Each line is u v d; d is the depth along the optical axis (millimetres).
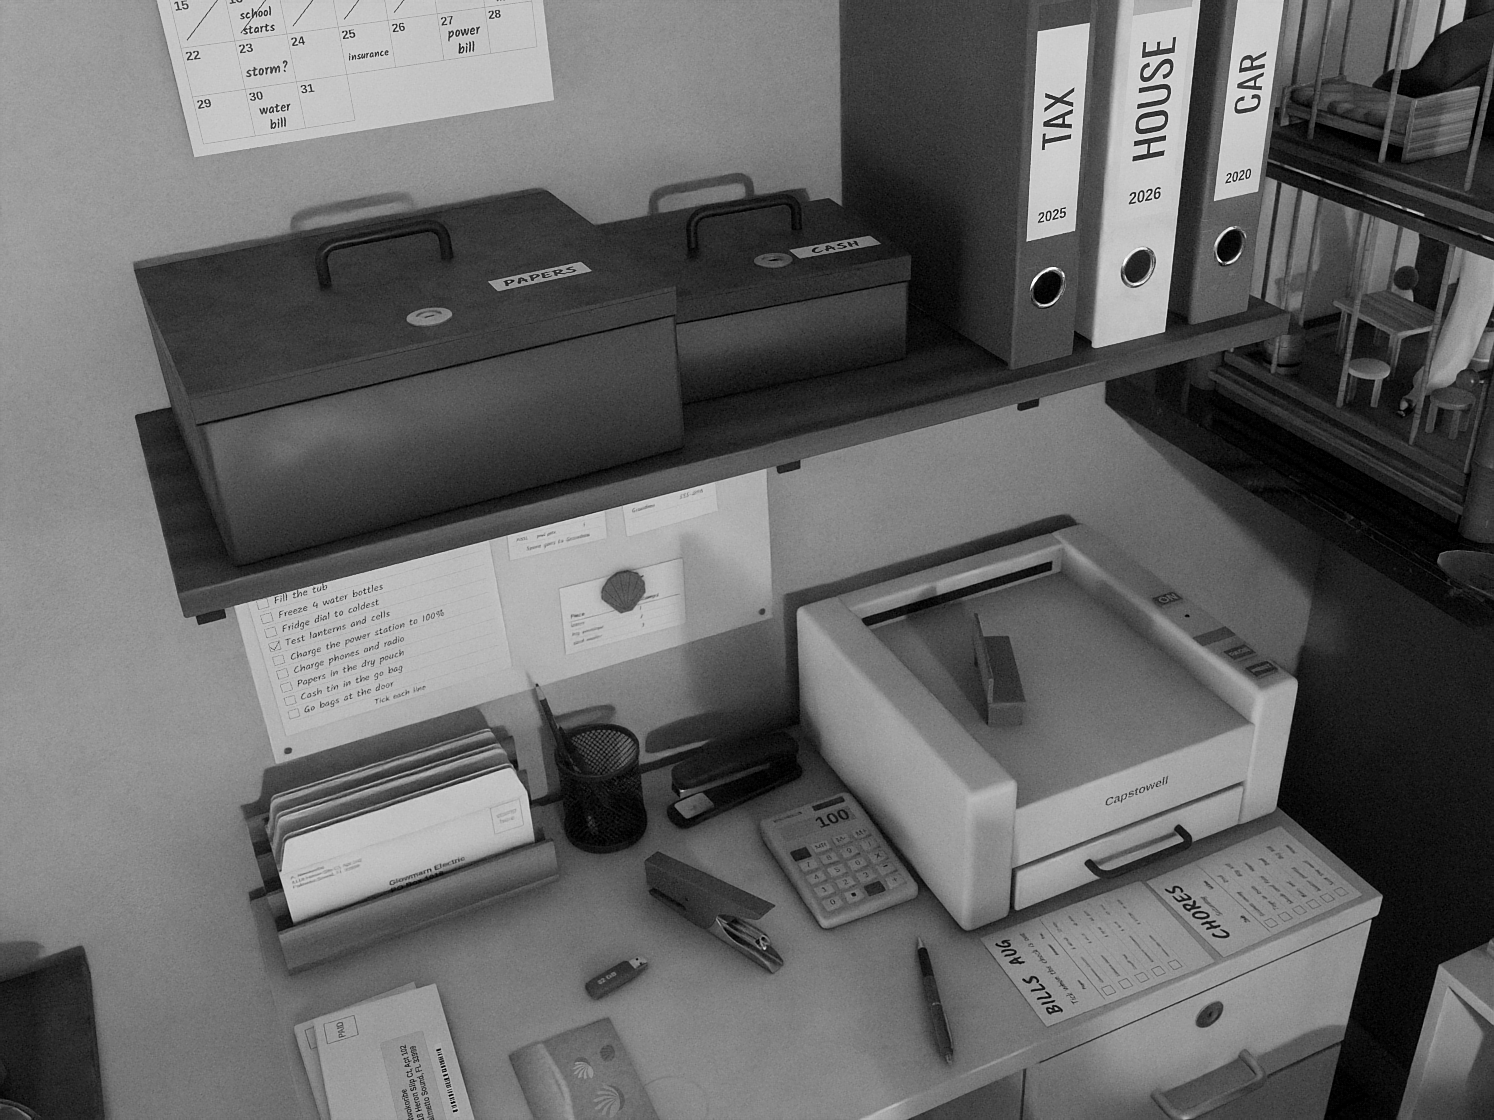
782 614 1556
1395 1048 1991
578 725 1510
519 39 1160
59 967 1353
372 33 1113
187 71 1072
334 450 958
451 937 1361
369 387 950
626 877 1417
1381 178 1255
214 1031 1495
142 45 1063
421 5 1118
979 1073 1211
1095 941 1318
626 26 1202
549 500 1026
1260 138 1169
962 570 1552
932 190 1207
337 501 975
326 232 1177
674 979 1305
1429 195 1214
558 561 1400
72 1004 1314
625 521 1410
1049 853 1325
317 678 1348
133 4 1048
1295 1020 1392
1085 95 1083
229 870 1414
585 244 1098
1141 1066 1315
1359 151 1314
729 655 1551
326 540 984
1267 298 1639
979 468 1577
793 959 1318
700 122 1267
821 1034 1245
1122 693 1413
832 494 1511
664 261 1166
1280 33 1131
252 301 1030
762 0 1240
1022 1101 1297
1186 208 1198
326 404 942
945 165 1180
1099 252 1161
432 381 968
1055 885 1343
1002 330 1167
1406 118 1276
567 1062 1231
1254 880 1373
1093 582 1549
